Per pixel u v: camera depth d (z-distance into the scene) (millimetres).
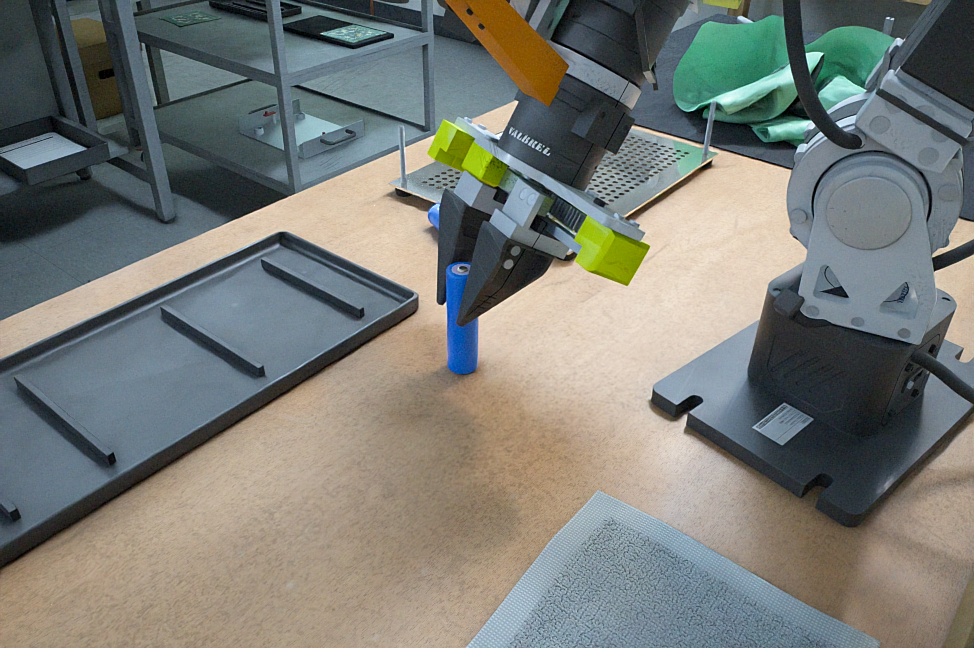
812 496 410
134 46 2175
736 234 638
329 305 541
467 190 459
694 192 699
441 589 361
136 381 473
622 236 391
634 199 663
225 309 536
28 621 343
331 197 680
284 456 428
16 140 2401
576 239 403
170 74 3625
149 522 390
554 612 348
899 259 385
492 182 449
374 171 724
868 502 394
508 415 458
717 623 344
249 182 2711
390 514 397
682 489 413
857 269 396
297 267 581
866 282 398
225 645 336
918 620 350
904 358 407
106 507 397
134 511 395
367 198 680
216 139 2493
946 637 344
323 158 2384
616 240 388
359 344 506
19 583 359
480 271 435
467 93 3461
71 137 2419
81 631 340
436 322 532
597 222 395
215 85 3508
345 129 2463
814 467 414
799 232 411
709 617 346
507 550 380
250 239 619
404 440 440
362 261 595
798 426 439
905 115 354
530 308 547
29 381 471
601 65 449
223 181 2715
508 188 444
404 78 3612
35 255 2300
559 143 419
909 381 427
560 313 543
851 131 376
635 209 650
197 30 2399
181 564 370
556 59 403
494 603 356
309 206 666
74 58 2619
